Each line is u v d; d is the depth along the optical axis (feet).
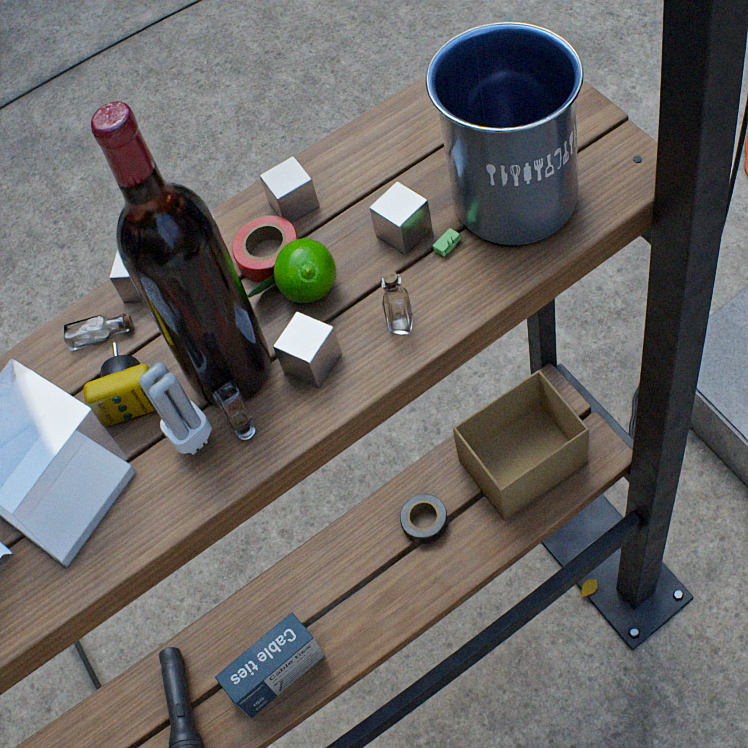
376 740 5.374
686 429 3.999
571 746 5.177
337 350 2.852
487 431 4.521
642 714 5.196
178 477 2.767
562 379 4.699
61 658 5.906
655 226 3.058
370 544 4.435
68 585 2.649
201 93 8.309
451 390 6.435
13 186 8.148
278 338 2.795
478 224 2.938
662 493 4.358
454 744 5.293
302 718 4.103
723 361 5.748
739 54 2.427
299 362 2.767
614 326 6.477
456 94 2.887
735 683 5.182
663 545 4.946
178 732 3.985
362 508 4.531
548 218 2.884
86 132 8.324
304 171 3.103
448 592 4.263
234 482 2.731
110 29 9.056
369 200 3.167
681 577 5.554
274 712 4.108
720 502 5.740
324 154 3.304
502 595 5.690
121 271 3.021
